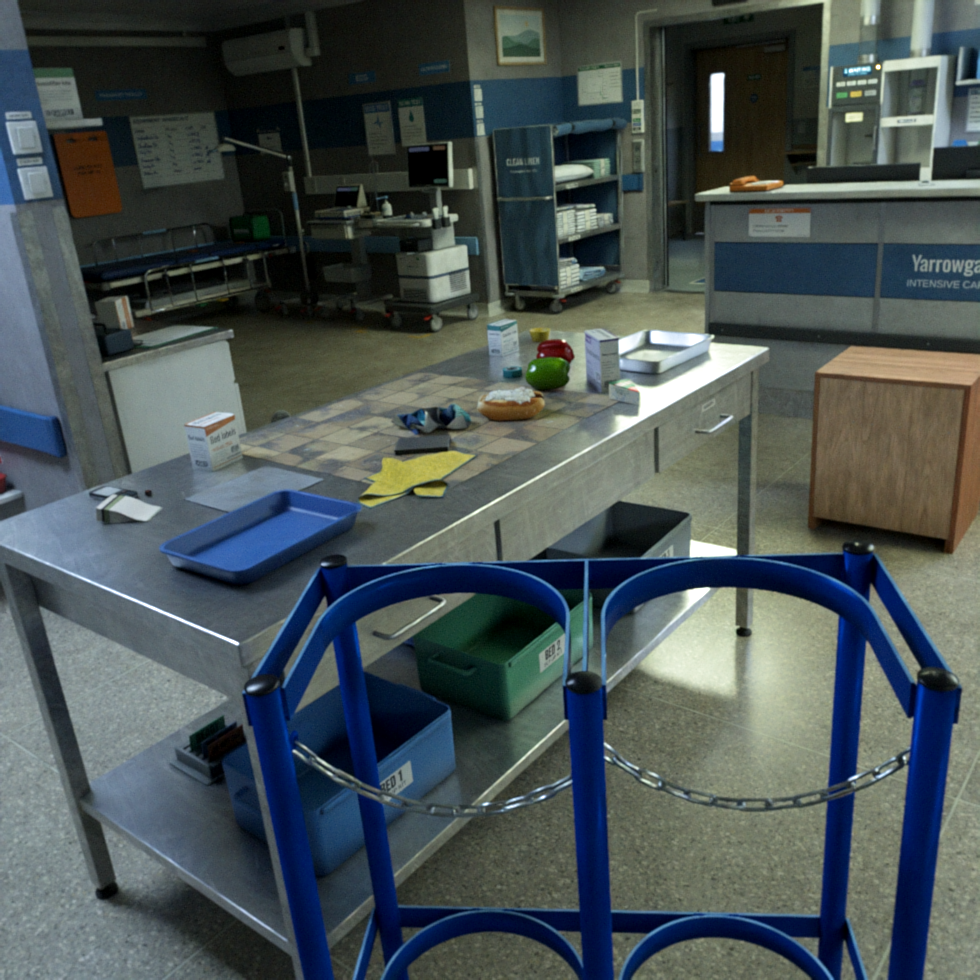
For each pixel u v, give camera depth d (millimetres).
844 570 1132
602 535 2857
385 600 1181
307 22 7972
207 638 1335
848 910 1878
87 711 2778
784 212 4425
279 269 9349
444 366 2670
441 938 1394
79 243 8131
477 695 2125
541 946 1858
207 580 1486
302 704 1428
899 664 909
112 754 2569
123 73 8185
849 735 1204
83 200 8051
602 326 7137
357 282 8333
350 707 1273
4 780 2500
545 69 7940
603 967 1020
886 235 4185
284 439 2143
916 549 3306
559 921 1391
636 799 2230
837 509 3441
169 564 1555
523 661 2104
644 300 7957
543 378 2299
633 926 1379
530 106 7866
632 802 2222
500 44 7427
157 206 8643
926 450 3181
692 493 3946
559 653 2226
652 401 2188
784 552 3368
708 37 10735
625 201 8147
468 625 2373
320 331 7861
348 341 7391
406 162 7897
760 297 4639
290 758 978
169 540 1559
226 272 8718
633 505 2823
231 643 1298
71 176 7937
